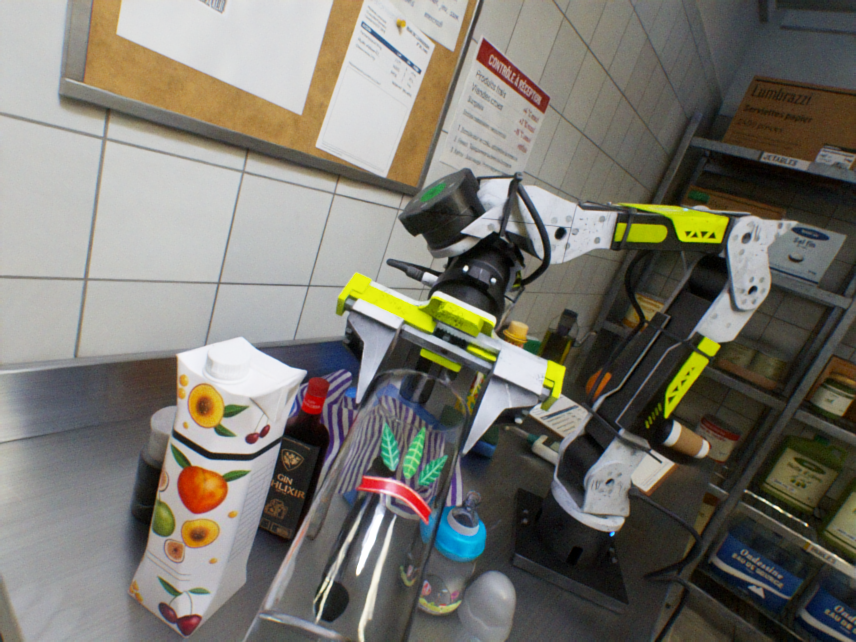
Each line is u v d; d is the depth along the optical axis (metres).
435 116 0.778
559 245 0.412
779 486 1.838
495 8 0.786
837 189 1.814
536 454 0.841
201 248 0.585
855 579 1.546
